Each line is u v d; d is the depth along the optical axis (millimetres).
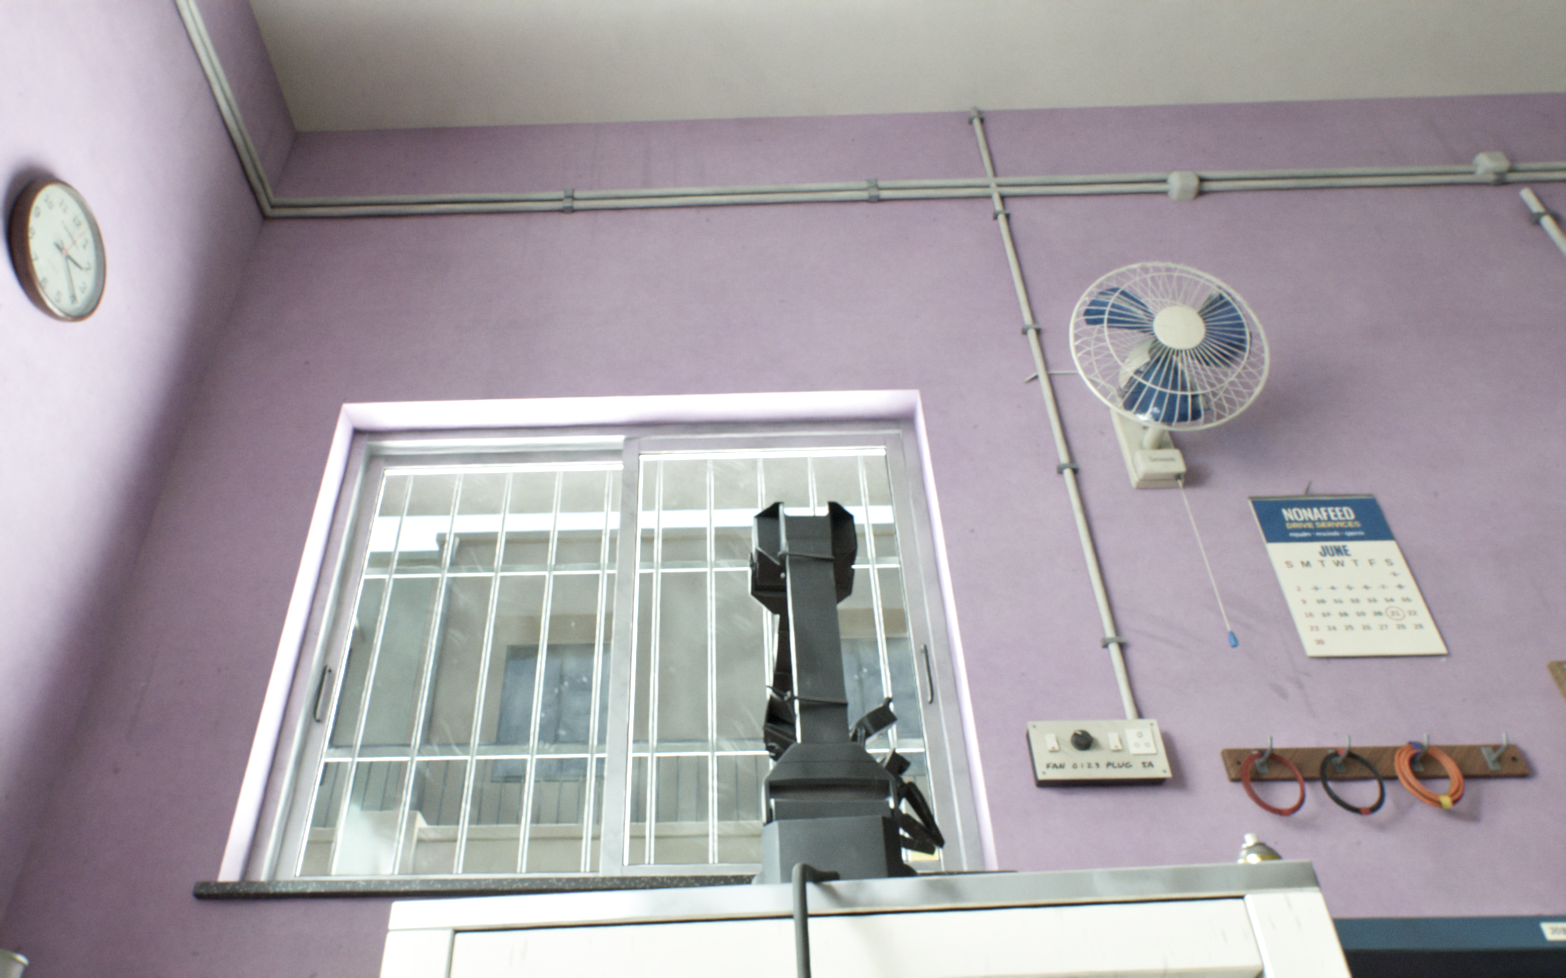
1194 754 2083
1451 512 2399
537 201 3162
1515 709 2116
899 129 3313
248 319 2902
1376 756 2049
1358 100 3324
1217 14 3123
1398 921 1427
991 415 2613
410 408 2718
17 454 2037
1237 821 2002
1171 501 2442
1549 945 1403
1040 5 3101
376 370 2772
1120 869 562
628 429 2759
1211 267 2898
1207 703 2145
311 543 2480
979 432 2582
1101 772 2018
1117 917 550
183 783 2116
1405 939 1413
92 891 1995
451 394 2713
